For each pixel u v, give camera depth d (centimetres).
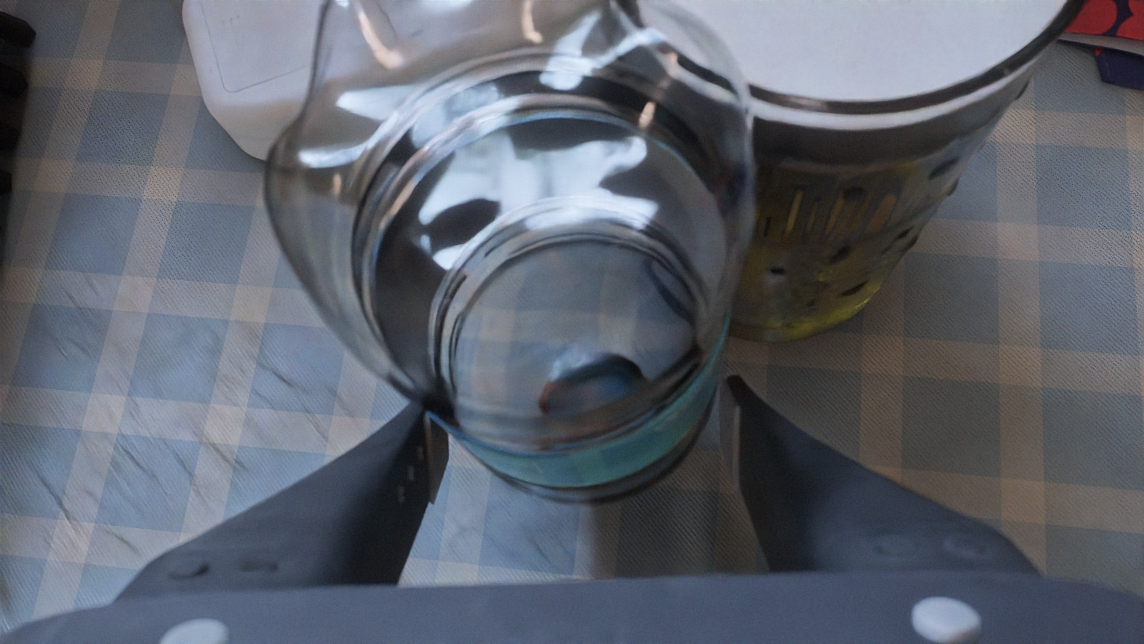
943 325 26.0
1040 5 14.6
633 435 14.3
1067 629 9.0
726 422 19.1
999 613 9.2
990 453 24.9
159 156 29.4
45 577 25.9
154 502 26.2
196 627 9.1
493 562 25.1
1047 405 25.1
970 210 26.9
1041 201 26.8
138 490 26.4
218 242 28.4
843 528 12.2
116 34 30.9
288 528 12.6
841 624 9.0
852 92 14.4
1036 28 14.5
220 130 29.5
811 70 14.6
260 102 26.5
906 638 8.8
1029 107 27.7
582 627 9.1
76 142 29.8
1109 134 27.2
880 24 14.8
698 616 9.2
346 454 15.6
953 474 24.8
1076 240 26.4
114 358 27.6
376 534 14.0
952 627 8.7
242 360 27.3
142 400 27.1
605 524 25.1
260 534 12.5
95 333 27.9
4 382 27.6
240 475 26.3
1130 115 27.3
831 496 13.1
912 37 14.7
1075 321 25.7
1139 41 27.4
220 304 27.8
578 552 25.0
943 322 26.0
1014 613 9.2
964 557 11.2
